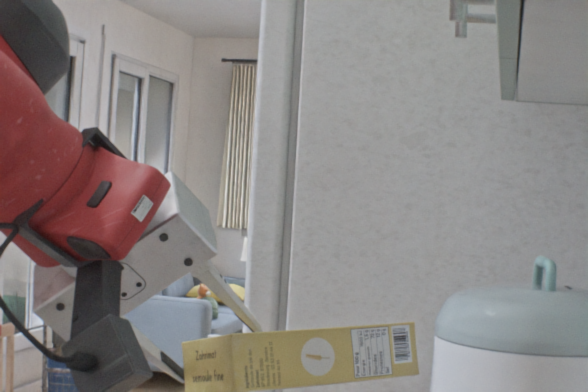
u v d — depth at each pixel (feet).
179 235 2.223
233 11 22.062
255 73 25.624
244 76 25.804
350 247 4.475
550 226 4.271
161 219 2.210
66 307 2.279
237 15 22.576
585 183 4.236
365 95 4.464
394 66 4.434
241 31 24.983
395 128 4.432
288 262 4.580
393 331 2.506
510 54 2.822
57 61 2.349
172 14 22.849
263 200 4.568
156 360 2.509
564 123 4.259
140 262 2.245
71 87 19.239
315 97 4.516
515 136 4.309
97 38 20.274
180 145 25.945
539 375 3.254
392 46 4.436
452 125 4.374
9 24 2.249
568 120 4.255
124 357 1.896
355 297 4.469
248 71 25.748
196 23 24.036
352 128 4.476
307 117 4.524
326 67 4.505
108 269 2.139
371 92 4.457
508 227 4.314
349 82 4.481
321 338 2.406
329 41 4.502
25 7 2.268
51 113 2.098
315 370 2.380
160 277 2.279
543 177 4.280
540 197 4.282
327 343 2.410
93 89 20.270
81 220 2.043
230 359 2.302
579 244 4.241
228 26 24.272
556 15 2.143
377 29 4.452
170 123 25.310
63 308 2.272
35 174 2.035
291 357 2.358
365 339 2.462
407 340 2.521
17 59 2.262
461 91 4.365
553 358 3.246
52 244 2.062
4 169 1.996
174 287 23.042
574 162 4.248
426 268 4.396
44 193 2.047
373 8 4.457
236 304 2.450
